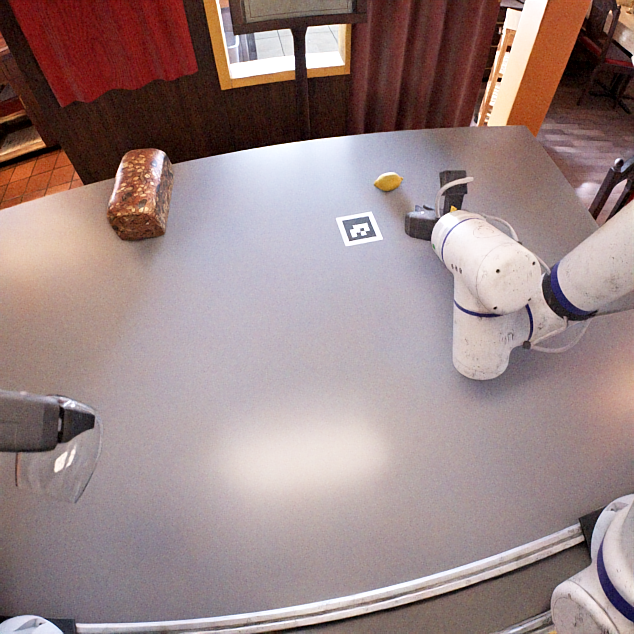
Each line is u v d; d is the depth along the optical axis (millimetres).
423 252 934
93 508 657
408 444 725
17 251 956
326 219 982
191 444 723
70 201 1040
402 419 748
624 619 309
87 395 764
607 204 2278
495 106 1636
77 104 1159
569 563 607
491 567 593
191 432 734
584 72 3195
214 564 621
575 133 2645
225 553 631
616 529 362
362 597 573
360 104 1456
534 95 1467
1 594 559
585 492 668
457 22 1223
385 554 632
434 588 578
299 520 661
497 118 1648
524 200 1027
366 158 1095
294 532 651
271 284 892
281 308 862
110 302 872
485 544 634
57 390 768
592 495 664
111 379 782
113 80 1120
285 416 751
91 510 655
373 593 577
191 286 891
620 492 662
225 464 707
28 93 2073
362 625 575
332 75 1307
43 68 983
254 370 795
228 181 1054
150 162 930
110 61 1061
